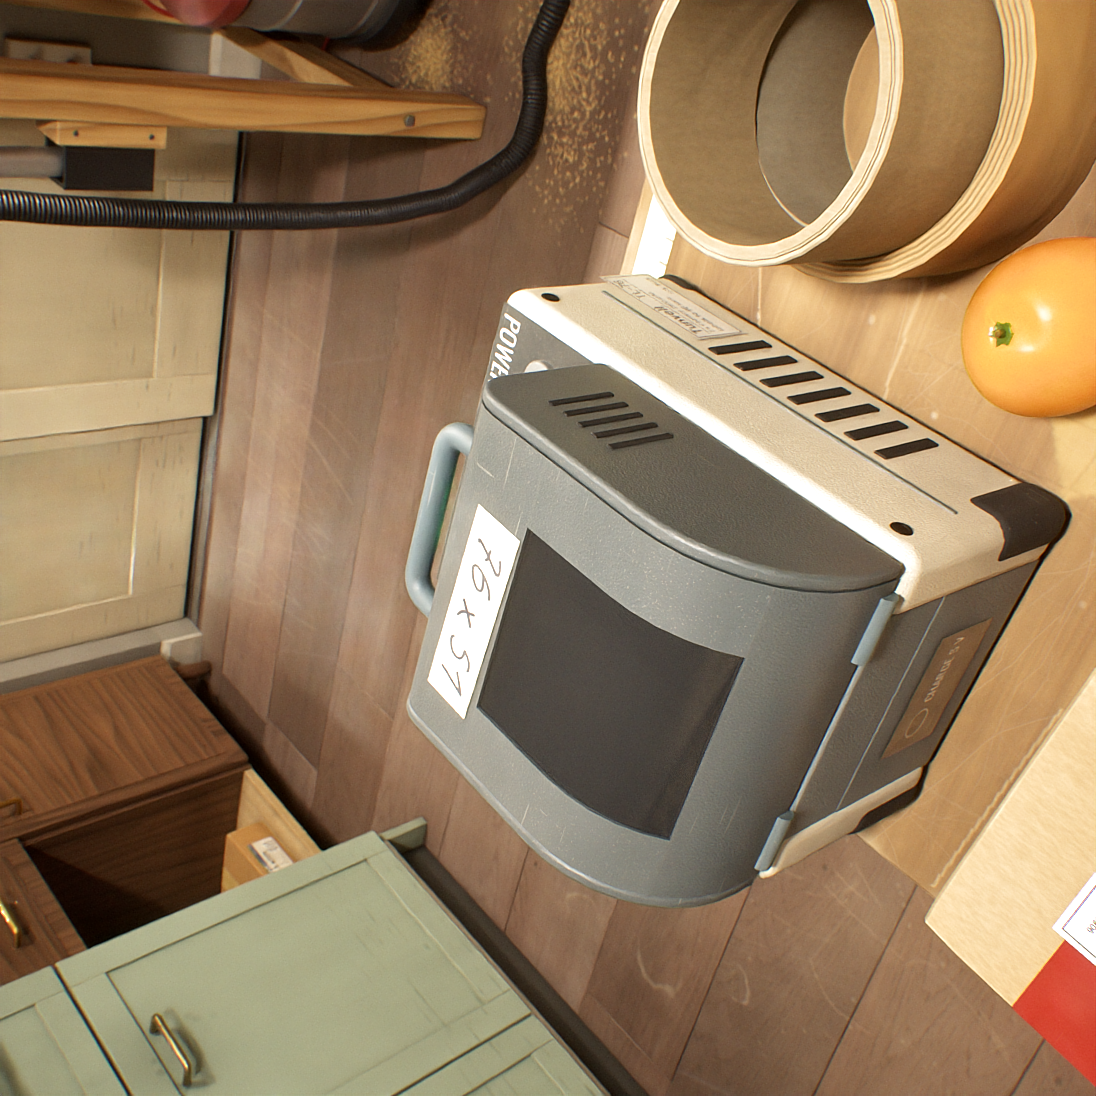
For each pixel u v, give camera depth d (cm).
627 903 191.8
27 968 201.4
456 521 38.7
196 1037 180.2
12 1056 172.5
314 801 257.9
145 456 254.6
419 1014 191.4
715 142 38.9
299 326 228.2
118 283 228.4
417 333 203.2
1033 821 36.5
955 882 38.8
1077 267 34.4
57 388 230.5
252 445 248.9
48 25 197.1
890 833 47.4
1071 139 36.0
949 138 33.3
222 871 264.3
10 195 133.7
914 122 32.0
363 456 221.3
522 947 214.0
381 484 218.9
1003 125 34.4
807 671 34.1
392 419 212.8
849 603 33.1
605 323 42.8
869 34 42.0
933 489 37.9
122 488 255.9
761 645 33.1
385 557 222.3
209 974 189.4
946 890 39.1
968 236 36.3
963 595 37.7
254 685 267.6
